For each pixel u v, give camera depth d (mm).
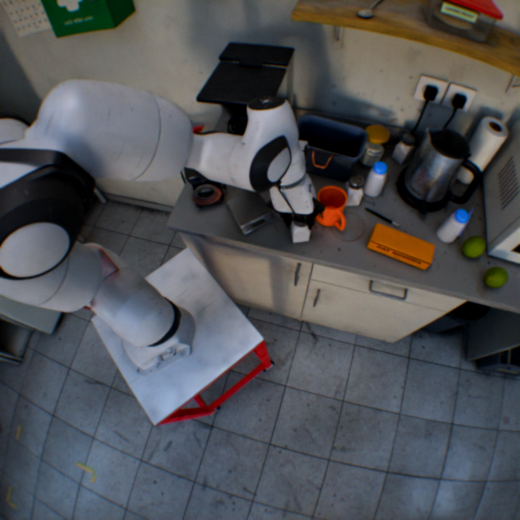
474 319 1290
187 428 1493
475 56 498
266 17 773
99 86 271
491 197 859
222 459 1425
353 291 1062
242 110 733
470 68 715
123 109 285
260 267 1103
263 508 1316
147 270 1872
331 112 1023
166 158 347
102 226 2026
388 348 1611
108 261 541
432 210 901
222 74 747
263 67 751
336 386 1548
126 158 310
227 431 1482
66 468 1395
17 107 1383
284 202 737
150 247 1937
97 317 904
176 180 1686
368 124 1001
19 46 968
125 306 508
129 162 316
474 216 898
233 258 1098
